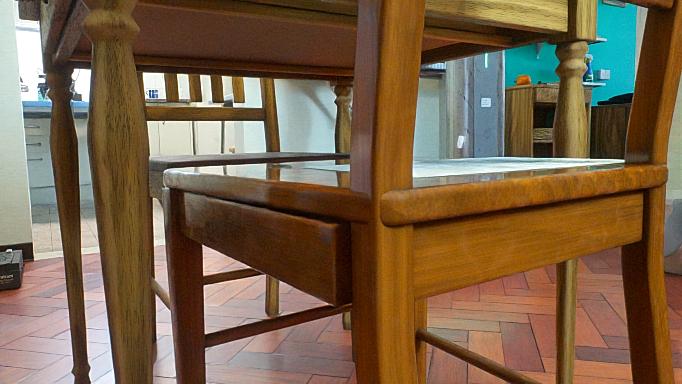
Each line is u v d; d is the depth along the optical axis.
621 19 4.133
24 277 1.878
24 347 1.225
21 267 1.822
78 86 4.106
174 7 0.526
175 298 0.590
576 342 1.180
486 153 1.977
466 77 1.910
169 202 0.577
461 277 0.348
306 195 0.346
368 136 0.293
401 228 0.305
